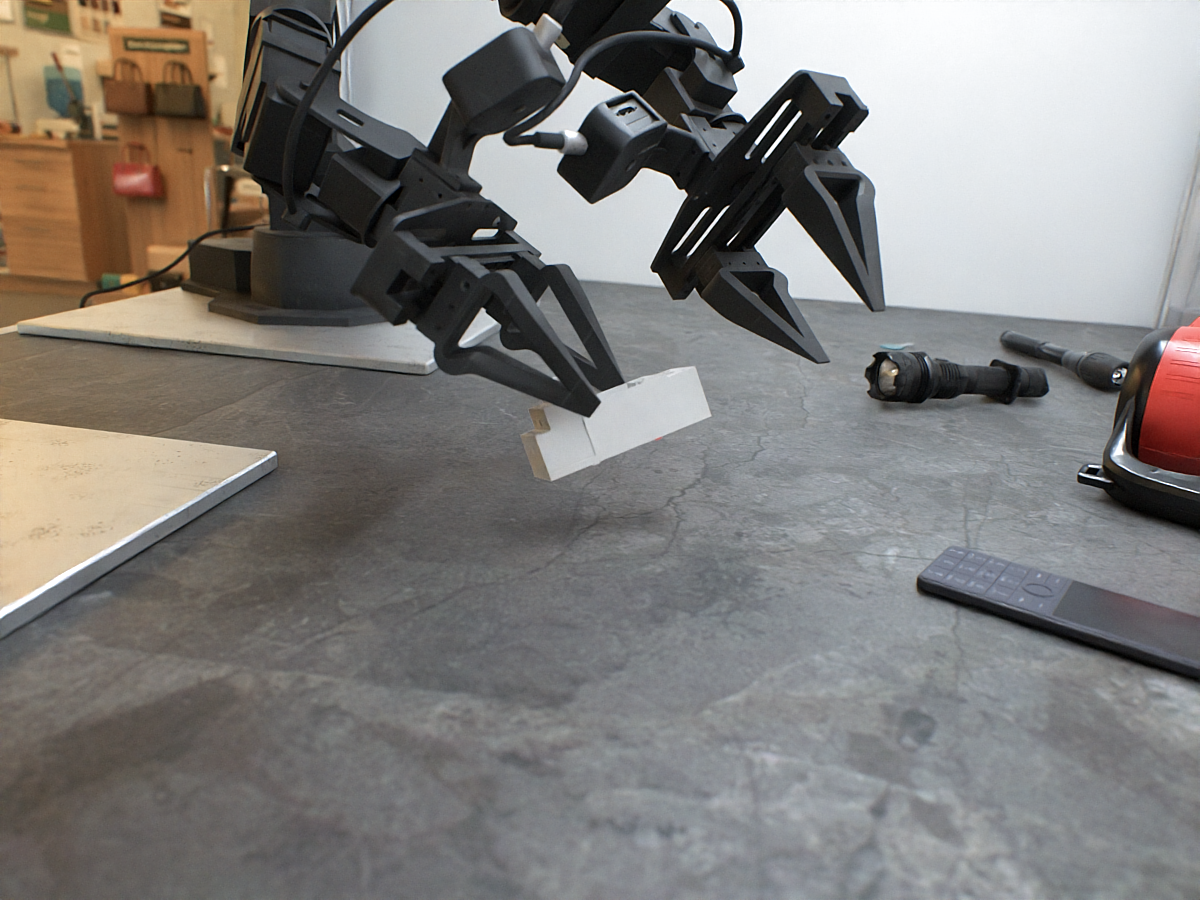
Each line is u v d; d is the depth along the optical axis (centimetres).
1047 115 121.0
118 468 49.2
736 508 52.0
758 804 28.3
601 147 44.8
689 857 26.0
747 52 125.1
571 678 34.4
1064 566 47.0
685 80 50.6
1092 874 26.3
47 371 71.1
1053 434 71.0
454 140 43.3
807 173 45.5
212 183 521.7
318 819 26.5
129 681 32.5
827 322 114.8
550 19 41.9
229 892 23.8
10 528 41.3
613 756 30.1
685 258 55.7
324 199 46.2
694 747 30.8
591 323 48.2
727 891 24.8
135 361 75.7
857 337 106.0
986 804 28.9
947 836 27.4
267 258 90.6
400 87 134.7
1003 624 40.5
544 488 53.3
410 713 31.7
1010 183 124.2
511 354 86.6
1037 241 125.8
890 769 30.3
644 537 47.3
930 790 29.4
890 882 25.5
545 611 39.2
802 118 46.1
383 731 30.6
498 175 136.1
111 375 71.1
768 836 27.0
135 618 36.6
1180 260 119.9
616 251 136.4
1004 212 125.4
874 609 41.2
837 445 64.8
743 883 25.2
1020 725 33.2
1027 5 117.6
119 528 42.0
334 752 29.4
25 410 61.4
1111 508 55.7
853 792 29.1
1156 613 40.7
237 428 60.5
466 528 47.1
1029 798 29.3
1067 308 127.7
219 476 48.9
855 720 32.9
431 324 41.5
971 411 76.3
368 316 90.3
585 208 135.3
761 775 29.6
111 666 33.3
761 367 87.7
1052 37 118.2
